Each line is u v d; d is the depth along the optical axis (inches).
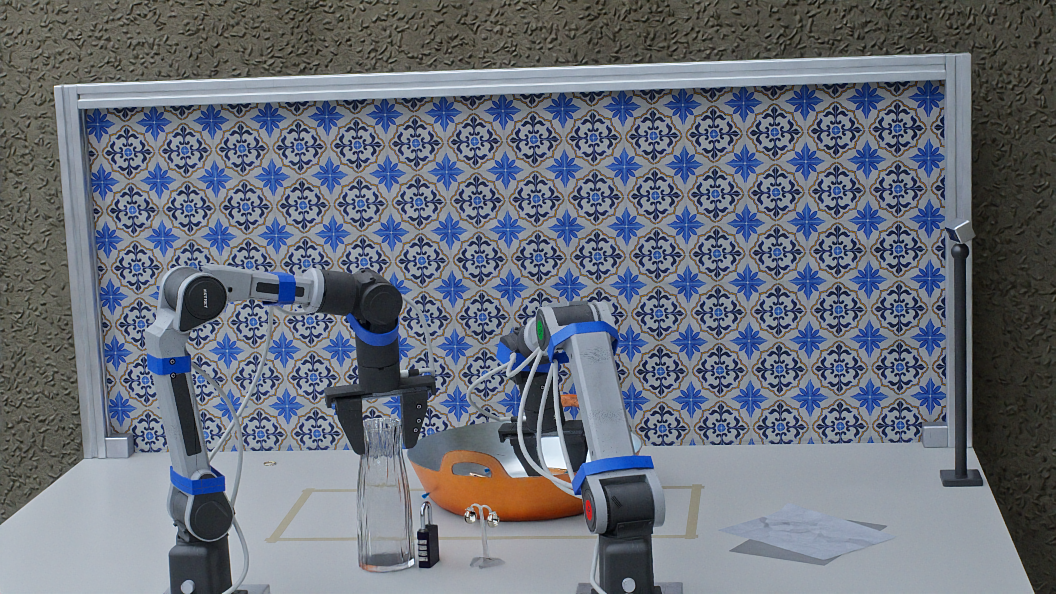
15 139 142.79
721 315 134.06
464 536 117.33
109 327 138.94
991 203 135.68
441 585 108.58
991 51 133.92
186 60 140.35
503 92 131.48
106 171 137.00
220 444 107.97
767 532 115.42
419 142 134.26
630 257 134.05
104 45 140.83
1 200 143.70
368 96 132.52
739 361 134.48
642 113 132.28
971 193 129.30
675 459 132.44
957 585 104.93
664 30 136.17
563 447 104.53
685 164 132.56
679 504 122.00
